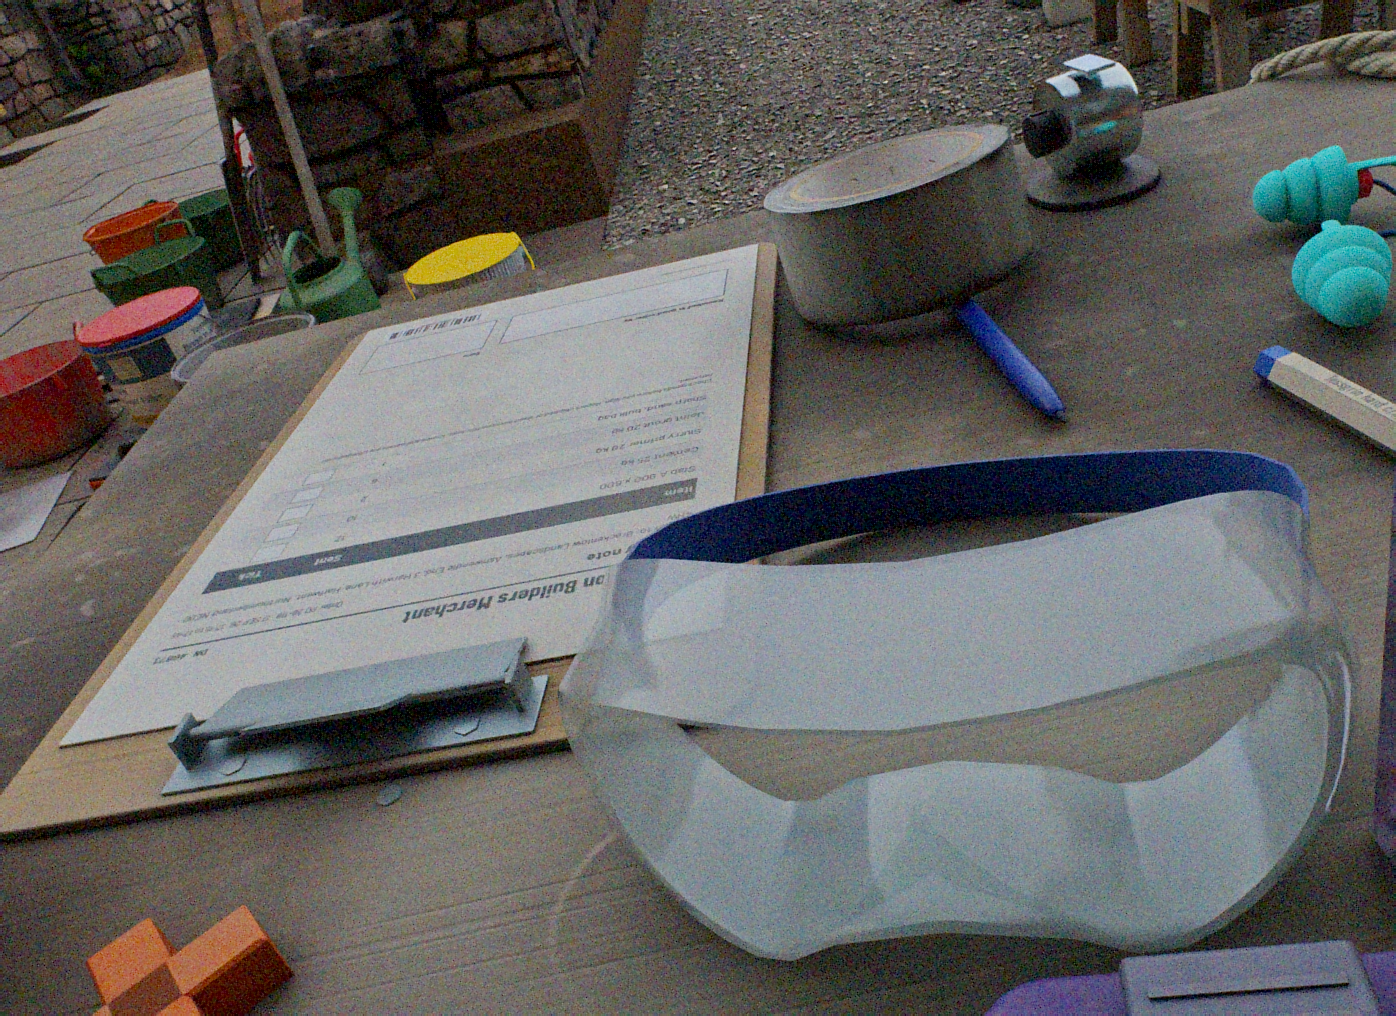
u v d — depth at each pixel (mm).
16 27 8901
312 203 3227
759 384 440
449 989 245
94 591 437
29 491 2677
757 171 3429
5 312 4189
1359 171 433
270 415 544
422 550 393
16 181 6791
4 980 279
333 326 632
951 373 420
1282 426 344
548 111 3491
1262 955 147
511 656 321
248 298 3593
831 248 439
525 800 288
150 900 290
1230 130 558
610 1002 233
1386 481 312
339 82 3216
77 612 426
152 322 2645
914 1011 216
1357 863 220
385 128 3302
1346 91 565
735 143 3739
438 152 3377
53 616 428
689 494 382
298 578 397
